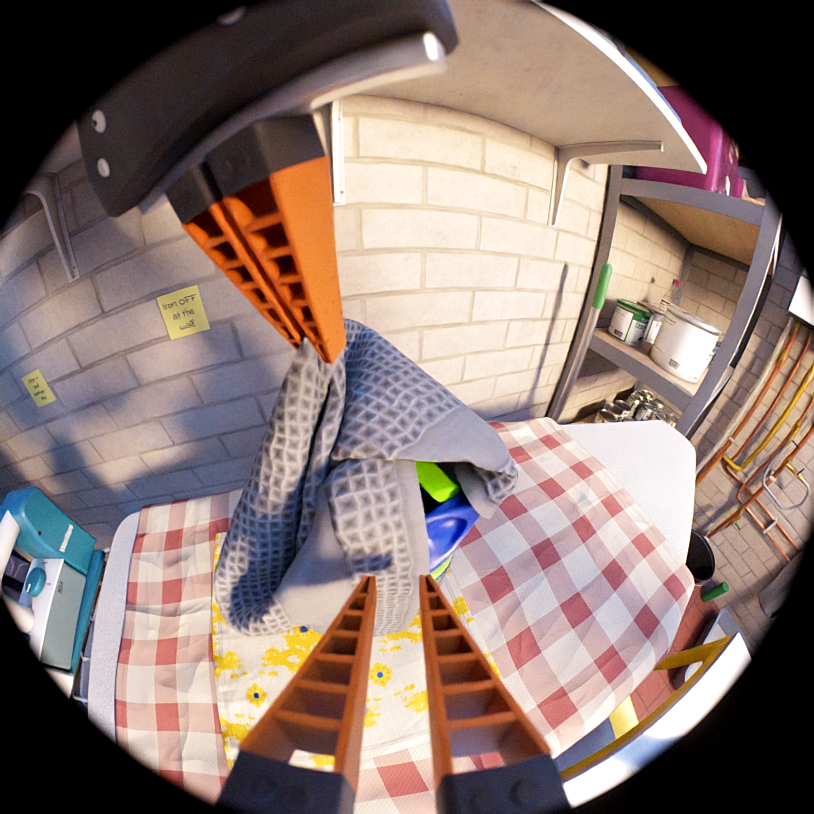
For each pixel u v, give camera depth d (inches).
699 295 24.55
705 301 23.81
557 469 13.03
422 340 20.14
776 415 14.67
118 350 11.84
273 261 2.44
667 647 4.80
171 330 12.96
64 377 10.39
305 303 2.80
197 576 8.30
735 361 20.55
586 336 19.91
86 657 3.85
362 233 13.97
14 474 10.14
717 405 25.40
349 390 4.95
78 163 4.19
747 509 18.68
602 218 17.38
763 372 15.60
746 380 19.51
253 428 19.61
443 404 4.51
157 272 10.65
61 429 11.87
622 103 4.50
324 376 4.01
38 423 10.35
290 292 2.81
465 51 4.43
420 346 20.41
